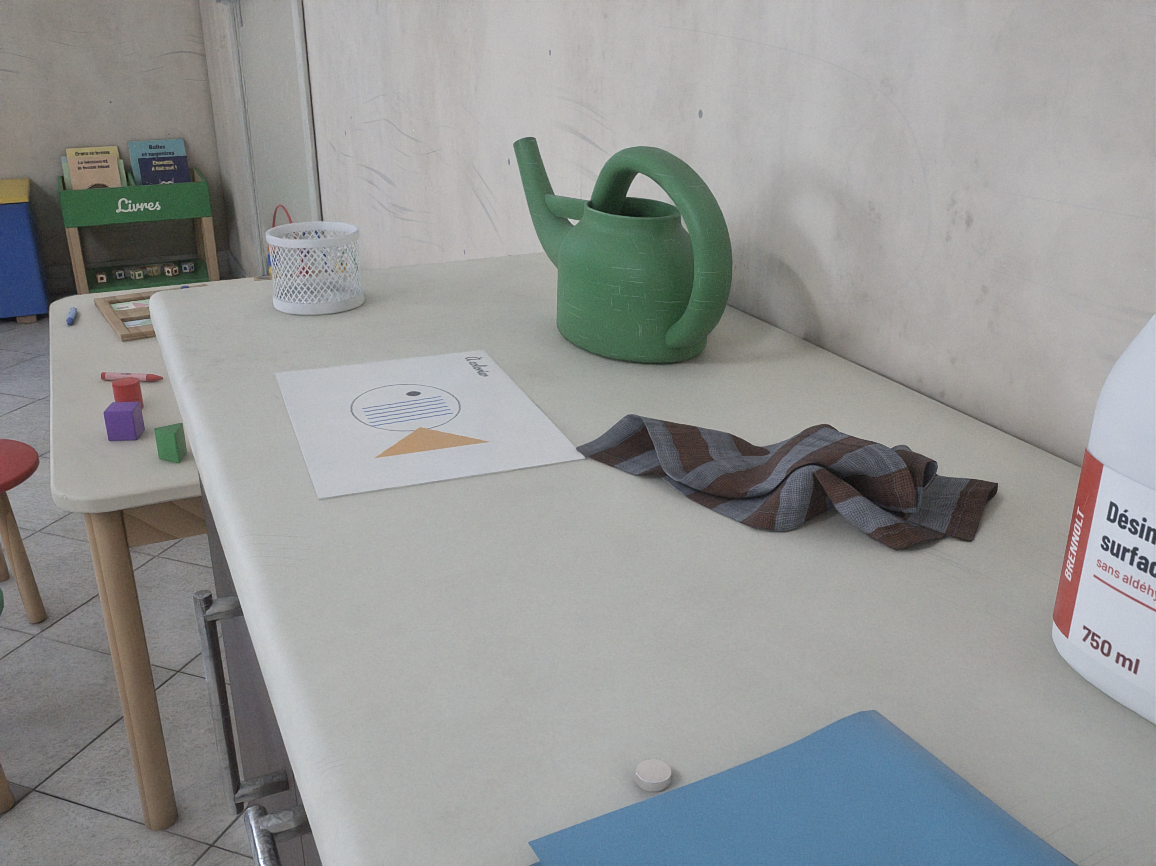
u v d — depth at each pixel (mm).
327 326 844
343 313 878
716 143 886
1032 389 622
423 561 496
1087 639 402
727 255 695
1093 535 393
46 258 3898
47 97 3723
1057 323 598
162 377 1556
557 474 586
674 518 537
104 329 1801
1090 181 564
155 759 1382
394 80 1718
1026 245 609
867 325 748
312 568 490
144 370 1606
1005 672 415
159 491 1231
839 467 521
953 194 654
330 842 341
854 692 404
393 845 331
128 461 1296
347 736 380
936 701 398
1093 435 394
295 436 636
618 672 415
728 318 864
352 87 1976
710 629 443
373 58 1812
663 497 559
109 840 1403
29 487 2402
